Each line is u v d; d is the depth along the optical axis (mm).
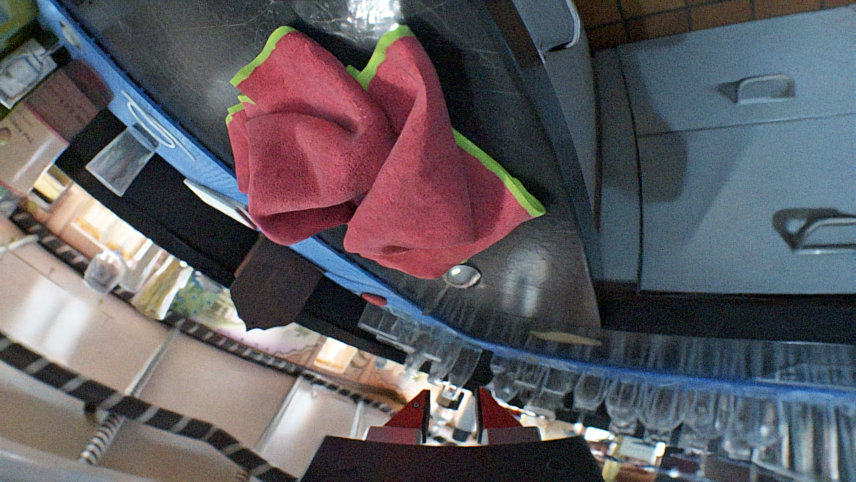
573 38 198
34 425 509
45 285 1521
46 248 2073
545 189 131
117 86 273
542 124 105
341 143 115
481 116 114
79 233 2495
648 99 459
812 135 192
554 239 162
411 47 90
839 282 110
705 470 252
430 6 84
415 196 121
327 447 73
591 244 174
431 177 116
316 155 124
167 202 515
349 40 109
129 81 245
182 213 535
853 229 117
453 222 133
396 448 73
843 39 181
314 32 113
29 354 702
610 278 323
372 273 466
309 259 596
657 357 283
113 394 938
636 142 444
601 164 471
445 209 129
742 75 325
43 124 215
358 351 5281
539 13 252
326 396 3694
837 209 138
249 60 146
